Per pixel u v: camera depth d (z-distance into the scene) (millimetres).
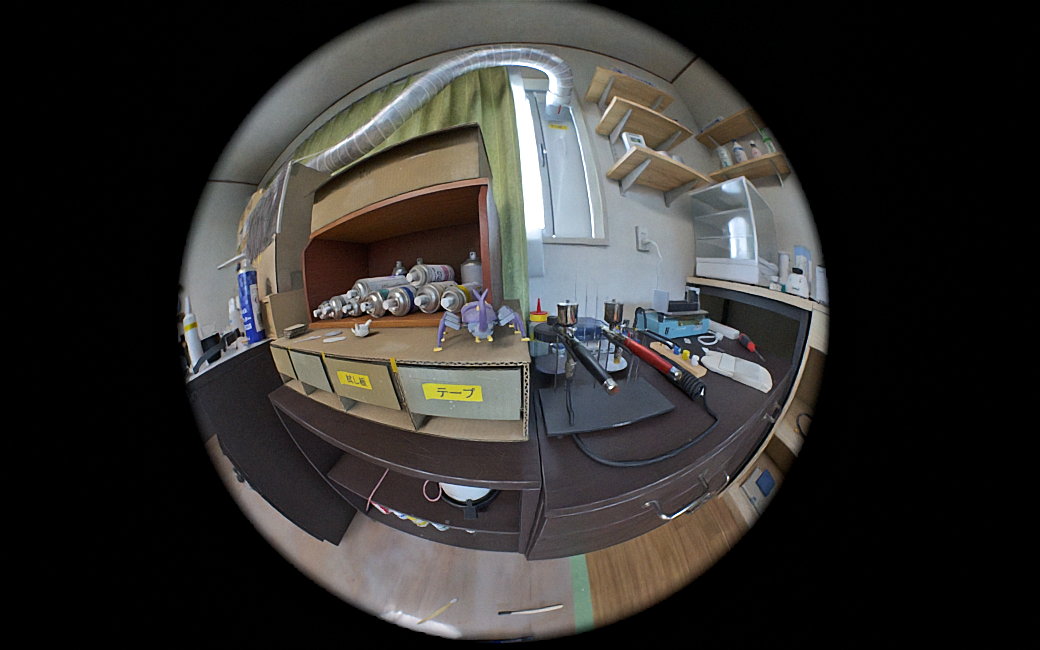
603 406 209
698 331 385
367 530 251
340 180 246
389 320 285
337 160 295
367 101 370
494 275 312
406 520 323
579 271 646
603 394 235
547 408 223
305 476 204
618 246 611
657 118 268
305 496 159
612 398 222
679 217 545
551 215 682
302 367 185
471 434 191
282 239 229
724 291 388
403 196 259
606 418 186
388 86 348
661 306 429
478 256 501
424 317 292
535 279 663
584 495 106
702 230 493
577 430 177
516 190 501
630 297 653
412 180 250
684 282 613
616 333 201
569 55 307
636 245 601
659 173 398
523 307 586
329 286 363
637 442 147
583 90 415
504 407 166
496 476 139
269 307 210
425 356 173
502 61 236
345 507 276
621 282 642
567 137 583
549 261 645
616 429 176
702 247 559
